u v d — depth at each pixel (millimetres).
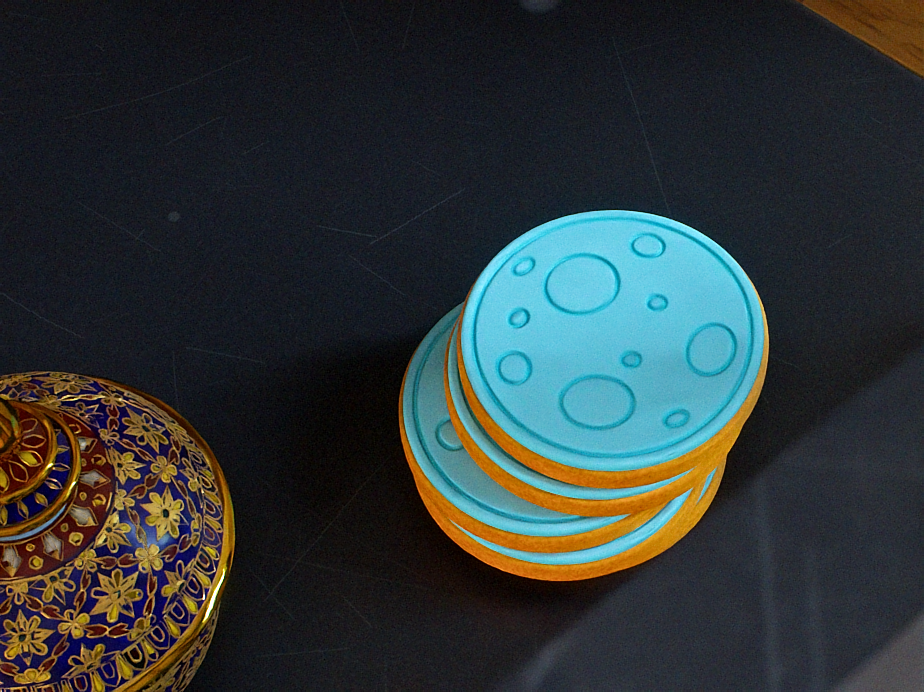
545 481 607
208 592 569
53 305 676
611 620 184
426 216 689
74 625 548
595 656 182
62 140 703
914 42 1297
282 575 636
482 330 618
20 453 540
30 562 547
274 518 644
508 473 611
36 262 683
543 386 610
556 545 614
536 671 182
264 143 702
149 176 696
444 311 674
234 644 627
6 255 684
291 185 694
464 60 715
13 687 551
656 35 719
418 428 626
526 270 627
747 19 722
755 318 619
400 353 668
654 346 615
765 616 184
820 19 723
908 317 672
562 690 181
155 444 569
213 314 674
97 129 704
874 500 188
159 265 682
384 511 645
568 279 625
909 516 188
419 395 630
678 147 700
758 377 613
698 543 187
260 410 659
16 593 546
